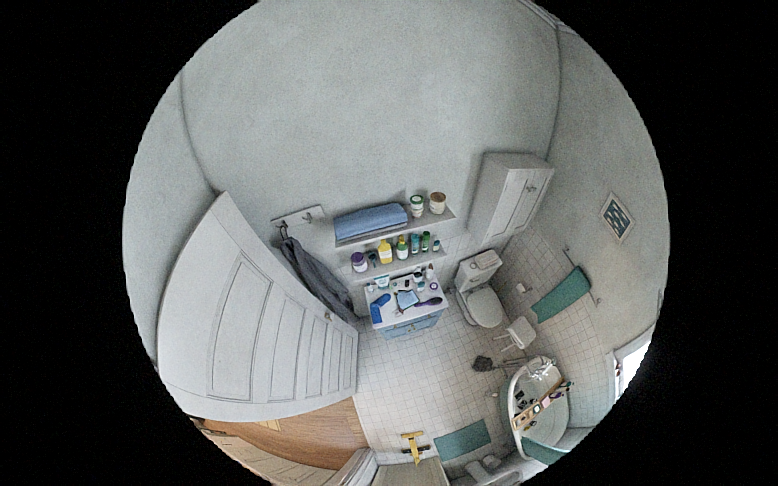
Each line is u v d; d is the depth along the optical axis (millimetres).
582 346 623
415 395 1372
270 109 398
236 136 398
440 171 841
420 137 679
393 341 1842
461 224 1214
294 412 467
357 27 250
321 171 673
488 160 790
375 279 1292
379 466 621
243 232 498
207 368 168
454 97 554
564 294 874
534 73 405
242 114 349
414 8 191
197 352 160
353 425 1092
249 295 500
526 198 873
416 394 1380
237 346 355
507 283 1822
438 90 523
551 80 407
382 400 1347
